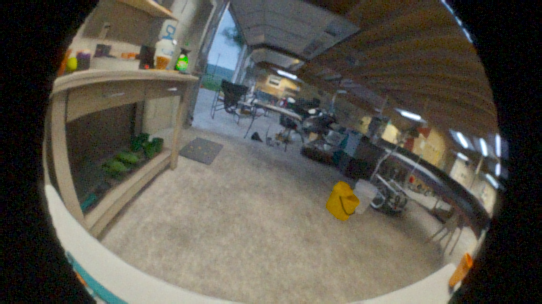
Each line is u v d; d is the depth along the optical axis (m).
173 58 1.845
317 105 11.390
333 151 3.472
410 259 1.234
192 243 0.900
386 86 5.782
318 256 1.129
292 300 0.743
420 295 0.172
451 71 1.837
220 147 2.395
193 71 2.231
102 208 0.594
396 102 6.773
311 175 2.605
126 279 0.112
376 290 0.860
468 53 0.860
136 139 1.235
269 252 1.052
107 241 0.577
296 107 4.947
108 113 0.920
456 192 1.329
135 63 0.535
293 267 0.982
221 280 0.748
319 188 2.263
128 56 0.740
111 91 0.473
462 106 2.537
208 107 4.822
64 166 0.263
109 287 0.083
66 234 0.076
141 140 1.278
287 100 4.964
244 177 1.884
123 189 0.802
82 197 0.450
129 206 0.896
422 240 1.635
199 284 0.674
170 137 2.123
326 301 0.763
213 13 1.978
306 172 2.652
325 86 11.074
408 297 0.177
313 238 1.310
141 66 0.700
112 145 1.070
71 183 0.310
